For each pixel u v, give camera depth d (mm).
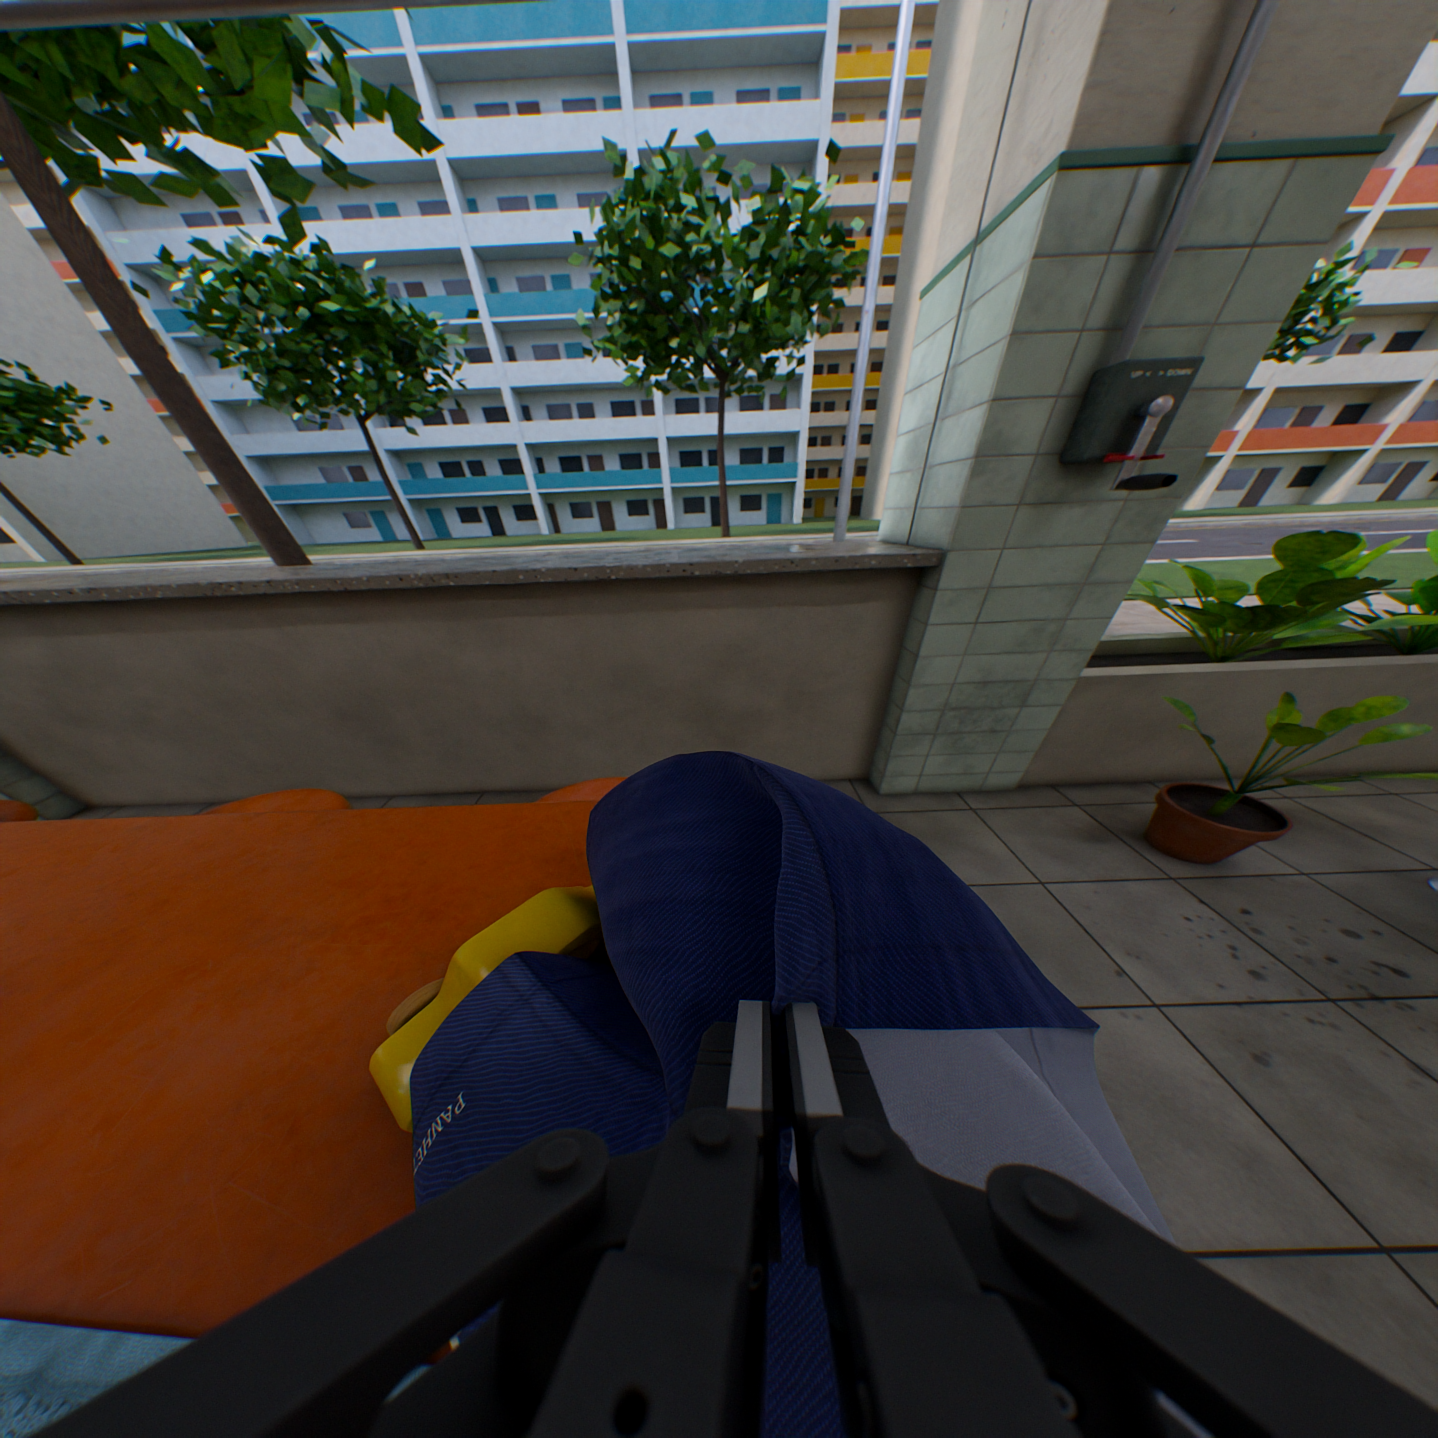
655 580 1011
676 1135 58
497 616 1060
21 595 934
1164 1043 717
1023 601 962
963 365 801
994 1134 92
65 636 1075
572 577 929
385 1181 156
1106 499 834
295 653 1115
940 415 886
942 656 1048
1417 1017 737
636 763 1383
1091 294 654
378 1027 204
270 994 221
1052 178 587
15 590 928
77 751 1312
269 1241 144
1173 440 774
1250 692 1153
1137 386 673
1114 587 945
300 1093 181
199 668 1138
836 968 107
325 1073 188
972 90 740
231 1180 158
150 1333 128
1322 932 884
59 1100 183
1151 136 566
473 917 259
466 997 160
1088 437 725
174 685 1170
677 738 1319
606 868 186
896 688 1180
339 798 816
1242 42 505
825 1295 51
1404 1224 532
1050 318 670
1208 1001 774
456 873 292
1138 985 803
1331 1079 665
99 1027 209
